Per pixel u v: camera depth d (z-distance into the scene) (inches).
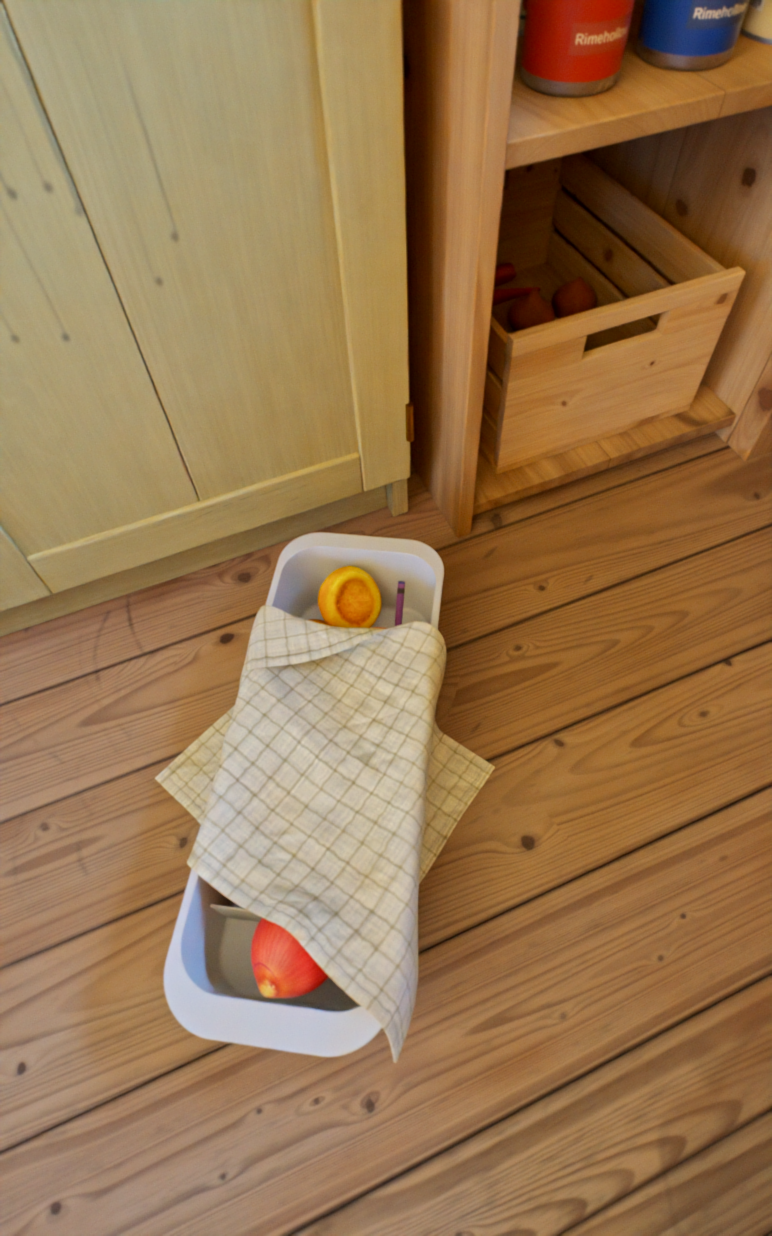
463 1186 21.37
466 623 32.68
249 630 32.79
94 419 24.48
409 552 29.37
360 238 22.89
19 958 25.25
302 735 25.13
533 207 41.31
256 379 25.85
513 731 29.61
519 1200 21.15
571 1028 23.59
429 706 25.40
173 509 29.20
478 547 35.18
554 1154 21.74
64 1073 23.27
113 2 16.27
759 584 33.46
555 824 27.40
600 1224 20.80
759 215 31.73
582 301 39.48
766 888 25.88
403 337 26.68
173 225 20.56
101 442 25.32
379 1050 23.39
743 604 32.85
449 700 30.50
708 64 22.83
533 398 31.84
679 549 34.76
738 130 31.22
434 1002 24.12
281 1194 21.39
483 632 32.38
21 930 25.77
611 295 39.68
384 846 22.81
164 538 29.96
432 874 26.48
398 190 22.15
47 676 31.71
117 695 31.08
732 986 24.15
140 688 31.24
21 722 30.47
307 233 22.34
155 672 31.67
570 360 30.86
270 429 27.94
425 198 25.15
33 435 24.03
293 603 30.92
